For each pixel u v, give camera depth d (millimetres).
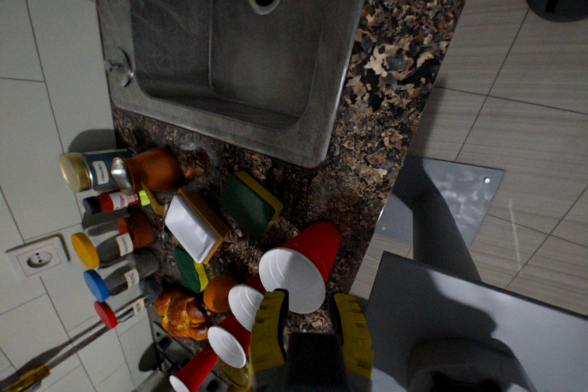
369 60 222
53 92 383
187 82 480
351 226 291
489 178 896
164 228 507
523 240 917
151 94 406
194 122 361
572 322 240
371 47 217
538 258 911
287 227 343
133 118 442
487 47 784
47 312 494
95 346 633
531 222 885
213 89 529
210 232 369
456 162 944
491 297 272
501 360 275
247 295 313
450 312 303
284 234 350
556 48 704
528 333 265
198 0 436
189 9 429
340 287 332
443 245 561
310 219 318
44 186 417
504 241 951
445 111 905
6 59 322
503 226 936
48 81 372
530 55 738
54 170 423
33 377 471
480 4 755
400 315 342
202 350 600
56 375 557
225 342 373
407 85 214
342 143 262
